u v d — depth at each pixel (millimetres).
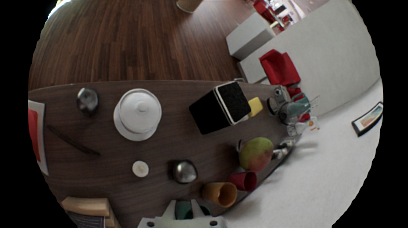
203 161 386
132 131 267
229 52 2523
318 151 505
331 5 921
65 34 813
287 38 1699
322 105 1399
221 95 331
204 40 2205
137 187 255
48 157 123
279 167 590
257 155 371
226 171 417
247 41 2152
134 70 1299
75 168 177
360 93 872
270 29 2006
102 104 277
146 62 1418
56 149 155
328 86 1307
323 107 1387
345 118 662
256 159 372
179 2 2155
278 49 1851
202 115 388
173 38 1800
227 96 342
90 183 188
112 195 209
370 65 608
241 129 533
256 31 2003
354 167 175
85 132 228
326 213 120
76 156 191
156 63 1492
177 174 286
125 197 226
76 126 216
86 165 201
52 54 673
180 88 437
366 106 461
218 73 2068
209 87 514
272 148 372
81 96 203
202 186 350
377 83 447
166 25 1821
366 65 696
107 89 297
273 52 1488
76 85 241
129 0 1567
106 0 1295
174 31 1869
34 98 119
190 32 2076
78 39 945
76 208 90
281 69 1766
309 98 1555
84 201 138
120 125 284
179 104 413
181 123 394
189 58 1830
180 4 2163
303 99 796
